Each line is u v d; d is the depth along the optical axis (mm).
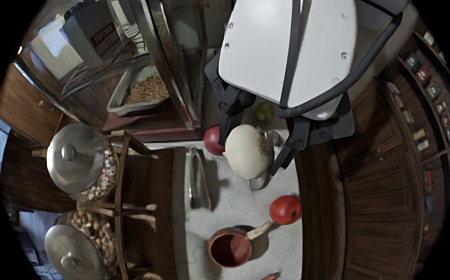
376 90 605
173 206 310
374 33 310
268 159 131
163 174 331
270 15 61
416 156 302
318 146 1320
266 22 66
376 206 595
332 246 876
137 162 343
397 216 357
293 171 341
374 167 691
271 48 74
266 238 276
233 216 301
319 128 94
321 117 80
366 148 788
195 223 294
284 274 227
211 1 362
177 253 259
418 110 319
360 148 861
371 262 403
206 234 283
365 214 697
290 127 1392
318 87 71
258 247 267
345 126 81
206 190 314
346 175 1033
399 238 258
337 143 1188
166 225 279
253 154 123
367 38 366
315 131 96
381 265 285
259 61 84
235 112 138
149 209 293
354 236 739
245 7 67
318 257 850
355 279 453
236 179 338
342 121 81
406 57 269
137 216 283
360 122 845
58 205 683
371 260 415
